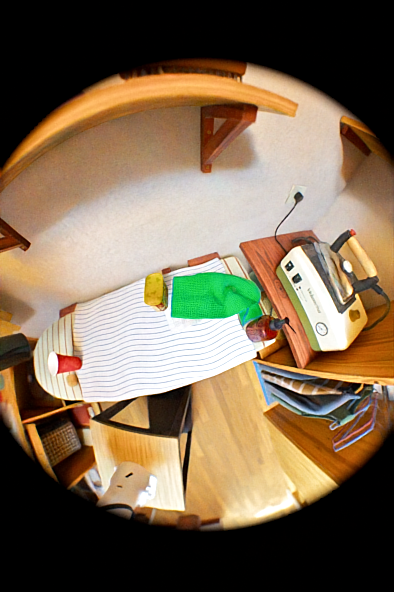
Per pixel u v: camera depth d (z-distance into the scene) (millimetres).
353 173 249
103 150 127
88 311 427
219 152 164
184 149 183
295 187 324
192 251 514
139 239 364
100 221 256
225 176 267
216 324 422
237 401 1008
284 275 439
